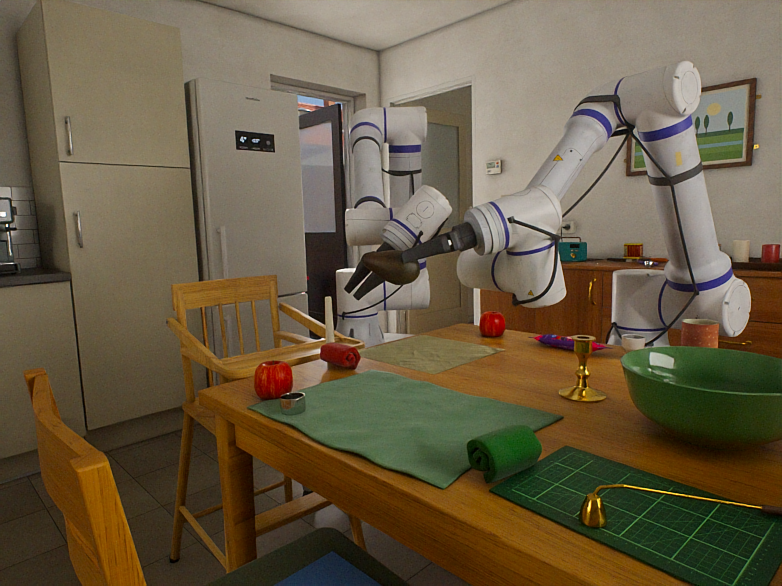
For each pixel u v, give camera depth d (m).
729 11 2.566
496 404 0.918
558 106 3.251
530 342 1.384
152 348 2.602
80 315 2.366
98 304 2.415
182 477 1.608
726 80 2.605
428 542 0.673
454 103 5.055
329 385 1.058
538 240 0.991
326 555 0.942
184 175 2.658
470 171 5.306
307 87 4.012
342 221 4.536
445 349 1.333
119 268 2.469
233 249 2.759
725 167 2.629
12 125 2.621
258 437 0.977
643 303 1.517
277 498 2.054
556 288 1.023
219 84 2.644
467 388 1.021
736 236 2.646
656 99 1.176
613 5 2.953
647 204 2.936
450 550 0.646
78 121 2.309
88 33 2.314
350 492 0.785
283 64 3.695
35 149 2.567
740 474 0.652
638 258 2.859
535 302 1.033
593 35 3.050
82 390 2.410
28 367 2.238
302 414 0.902
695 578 0.464
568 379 1.057
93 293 2.398
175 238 2.647
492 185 3.661
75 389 2.371
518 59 3.413
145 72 2.493
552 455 0.714
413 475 0.666
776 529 0.532
